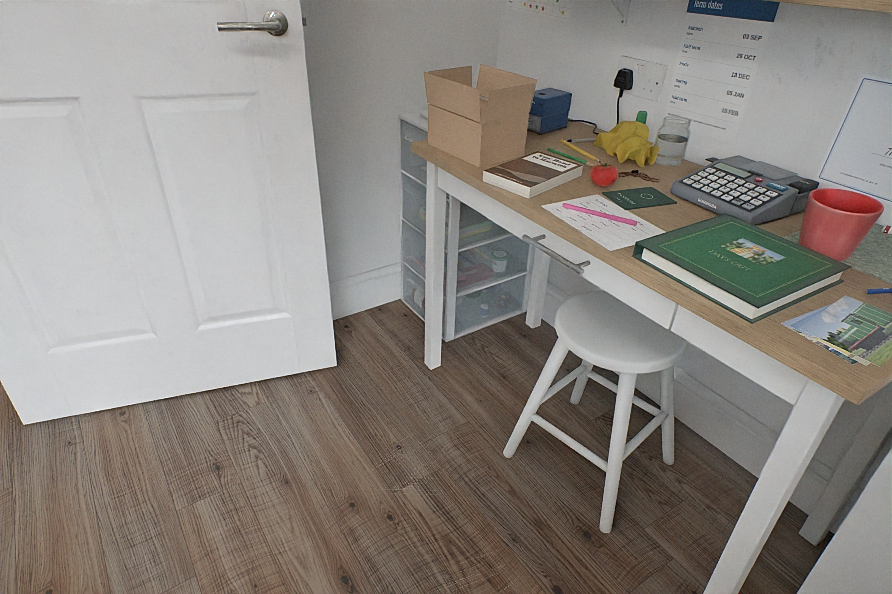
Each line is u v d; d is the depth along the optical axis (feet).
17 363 4.839
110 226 4.513
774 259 3.052
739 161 4.072
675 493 4.803
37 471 4.782
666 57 4.618
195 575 4.073
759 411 4.829
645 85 4.812
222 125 4.372
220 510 4.513
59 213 4.336
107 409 5.384
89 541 4.272
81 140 4.143
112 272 4.694
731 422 5.030
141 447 5.017
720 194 3.730
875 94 3.552
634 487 4.836
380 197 6.305
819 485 4.527
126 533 4.331
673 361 3.983
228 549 4.242
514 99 4.226
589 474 4.930
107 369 5.130
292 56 4.272
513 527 4.469
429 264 5.349
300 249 5.117
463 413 5.486
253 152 4.558
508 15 5.970
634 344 4.079
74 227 4.421
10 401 5.438
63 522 4.398
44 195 4.241
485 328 6.663
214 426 5.243
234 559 4.178
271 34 4.134
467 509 4.590
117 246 4.612
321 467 4.890
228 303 5.176
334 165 5.809
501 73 4.575
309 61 5.188
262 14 4.071
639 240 3.404
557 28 5.471
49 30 3.748
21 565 4.114
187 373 5.418
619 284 3.436
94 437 5.097
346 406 5.511
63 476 4.746
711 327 3.002
